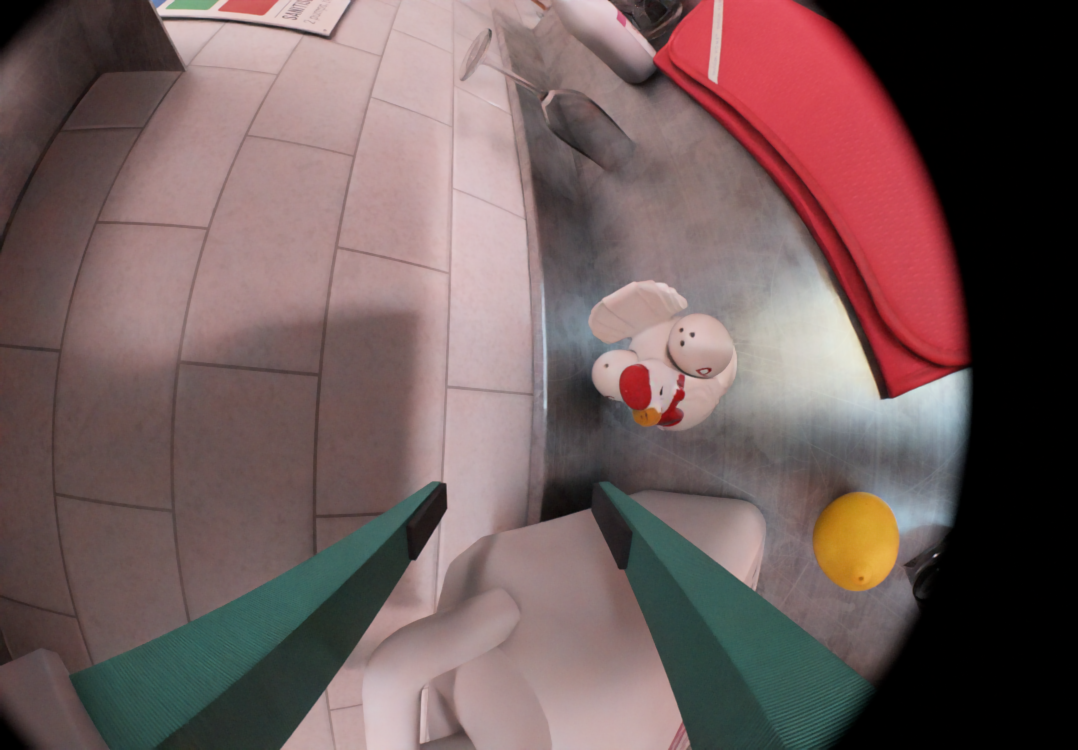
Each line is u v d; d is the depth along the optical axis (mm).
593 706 52
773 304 141
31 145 73
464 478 241
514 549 131
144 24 81
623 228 273
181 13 123
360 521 201
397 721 64
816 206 88
